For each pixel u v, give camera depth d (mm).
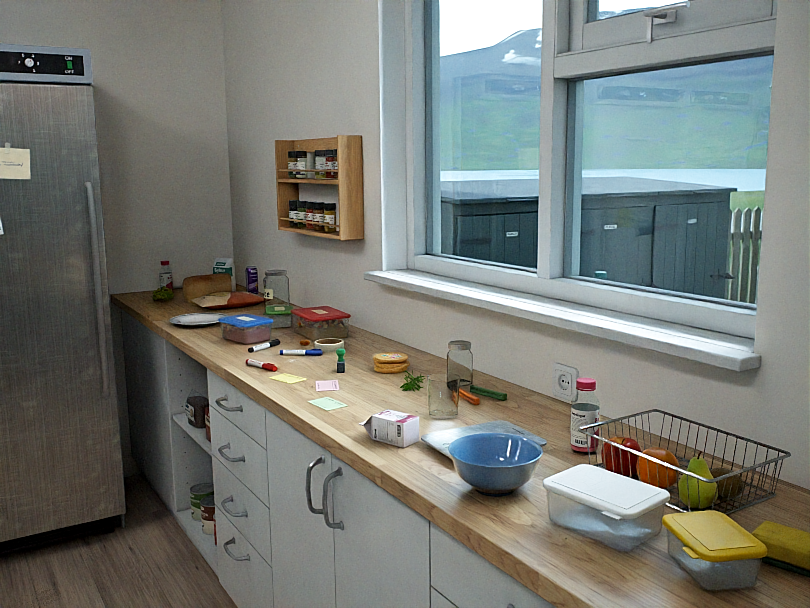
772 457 1467
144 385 3402
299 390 2059
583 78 1974
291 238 3288
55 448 2959
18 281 2812
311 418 1831
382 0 2513
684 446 1625
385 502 1561
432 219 2665
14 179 2759
